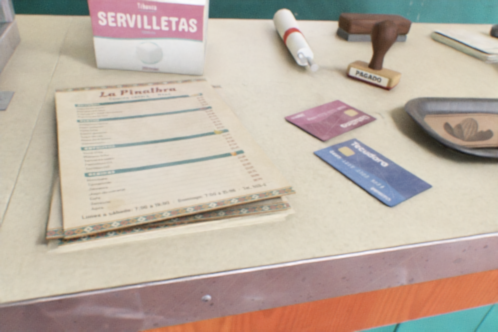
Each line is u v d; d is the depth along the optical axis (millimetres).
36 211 262
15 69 446
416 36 715
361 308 302
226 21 688
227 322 268
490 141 385
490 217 299
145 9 431
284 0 1626
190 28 444
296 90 466
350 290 277
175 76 469
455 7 1844
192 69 471
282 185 286
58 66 464
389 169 340
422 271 287
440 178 337
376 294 296
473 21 1912
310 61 509
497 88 530
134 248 243
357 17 640
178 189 274
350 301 293
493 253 298
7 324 211
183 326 258
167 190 273
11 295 209
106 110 361
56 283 218
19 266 225
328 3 1680
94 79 442
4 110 366
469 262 296
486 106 448
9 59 462
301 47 522
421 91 498
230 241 255
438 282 309
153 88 404
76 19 622
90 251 238
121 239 243
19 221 254
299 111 420
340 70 535
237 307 255
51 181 289
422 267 284
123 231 246
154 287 224
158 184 278
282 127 388
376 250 259
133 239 246
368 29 642
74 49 513
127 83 441
